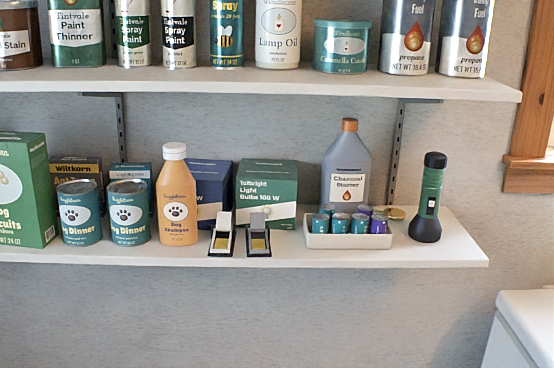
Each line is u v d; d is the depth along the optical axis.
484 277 1.299
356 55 0.913
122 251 0.958
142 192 0.954
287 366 1.387
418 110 1.128
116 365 1.372
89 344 1.344
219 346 1.355
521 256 1.279
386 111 1.127
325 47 0.914
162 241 0.982
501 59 1.089
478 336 1.372
